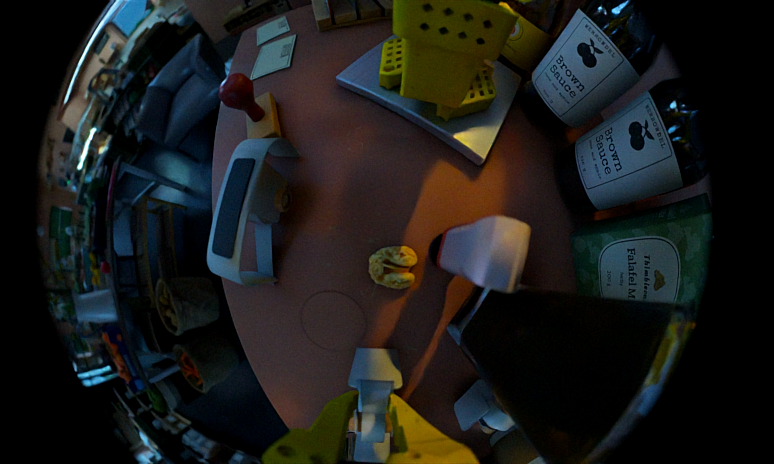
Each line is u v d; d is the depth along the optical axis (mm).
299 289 134
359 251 137
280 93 164
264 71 171
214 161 156
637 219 53
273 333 129
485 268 60
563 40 60
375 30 177
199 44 611
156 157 1326
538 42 95
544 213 134
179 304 675
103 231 371
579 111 89
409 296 131
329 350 126
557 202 135
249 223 144
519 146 145
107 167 419
